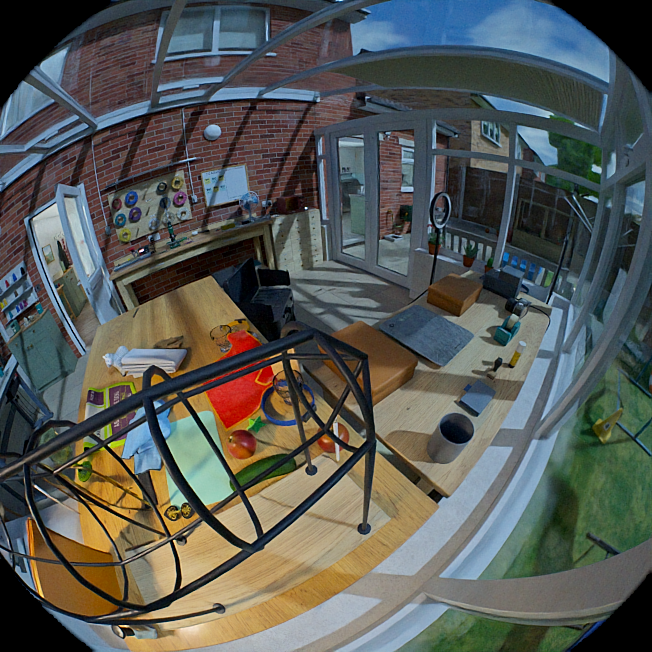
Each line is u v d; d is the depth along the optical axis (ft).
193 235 8.327
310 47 6.039
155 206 7.000
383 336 2.342
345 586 0.848
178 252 7.279
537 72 1.272
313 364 2.448
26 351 4.240
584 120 1.753
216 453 0.647
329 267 11.924
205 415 1.872
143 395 0.300
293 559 0.961
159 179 6.542
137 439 1.489
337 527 1.129
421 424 1.811
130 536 0.898
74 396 5.284
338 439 0.667
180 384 0.336
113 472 1.292
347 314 8.402
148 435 1.567
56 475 0.369
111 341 2.844
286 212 9.877
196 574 0.789
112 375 2.249
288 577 0.864
